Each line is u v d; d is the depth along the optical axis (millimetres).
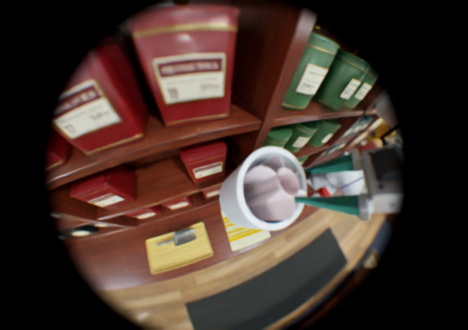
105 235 472
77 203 241
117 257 427
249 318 809
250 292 962
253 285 1003
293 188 186
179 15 71
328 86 241
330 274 1009
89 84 77
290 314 810
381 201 87
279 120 223
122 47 107
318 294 900
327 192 508
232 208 214
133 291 861
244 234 542
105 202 271
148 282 392
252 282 1019
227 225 563
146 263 436
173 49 95
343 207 122
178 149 436
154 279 403
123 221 428
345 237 1251
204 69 123
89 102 90
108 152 153
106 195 250
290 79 141
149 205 346
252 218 183
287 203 171
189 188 383
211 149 281
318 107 275
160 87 124
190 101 154
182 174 410
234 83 259
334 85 228
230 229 553
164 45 89
